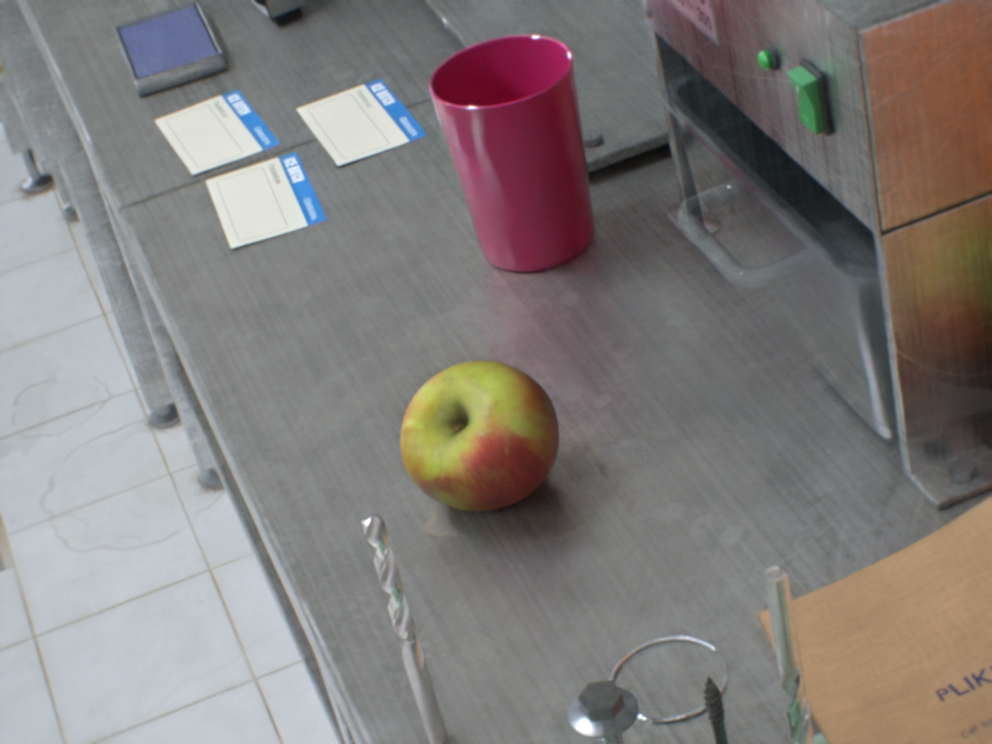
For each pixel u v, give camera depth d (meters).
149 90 1.522
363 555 1.067
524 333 1.193
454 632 1.008
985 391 1.017
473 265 1.259
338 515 1.097
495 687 0.973
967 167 0.949
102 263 2.608
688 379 1.129
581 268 1.234
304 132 1.433
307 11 1.582
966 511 1.004
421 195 1.336
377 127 1.417
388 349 1.208
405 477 1.111
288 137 1.432
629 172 1.308
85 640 2.442
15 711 2.369
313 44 1.536
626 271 1.222
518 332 1.195
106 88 1.548
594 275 1.225
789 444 1.069
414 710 0.972
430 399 1.049
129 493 2.651
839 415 1.079
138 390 2.830
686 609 0.989
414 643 0.918
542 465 1.046
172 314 1.284
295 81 1.496
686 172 1.205
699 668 0.957
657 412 1.112
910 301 0.975
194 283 1.307
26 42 2.419
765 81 1.016
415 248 1.288
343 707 1.005
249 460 1.150
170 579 2.500
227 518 2.571
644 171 1.305
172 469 2.673
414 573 1.048
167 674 2.368
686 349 1.150
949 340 0.994
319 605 1.043
